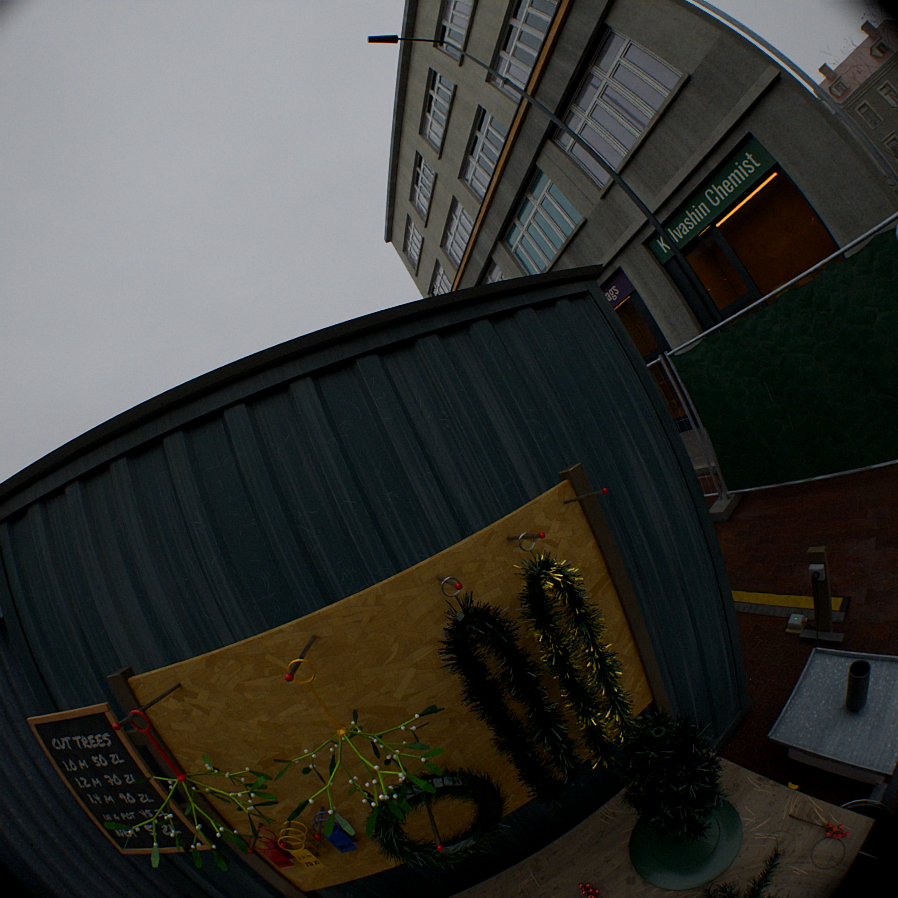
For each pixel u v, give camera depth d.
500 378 0.957
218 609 0.647
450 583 0.486
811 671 0.650
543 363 1.017
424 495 0.818
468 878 0.505
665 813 0.245
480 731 0.513
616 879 0.249
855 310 1.125
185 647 0.584
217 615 0.642
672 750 0.302
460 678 0.492
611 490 0.948
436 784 0.387
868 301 1.001
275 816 0.365
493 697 0.456
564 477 0.707
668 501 0.995
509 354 0.996
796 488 2.157
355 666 0.508
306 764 0.425
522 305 1.031
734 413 2.475
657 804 0.269
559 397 1.003
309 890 0.294
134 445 0.663
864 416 1.264
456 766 0.481
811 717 0.481
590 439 0.973
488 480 0.864
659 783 0.274
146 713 0.373
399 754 0.344
